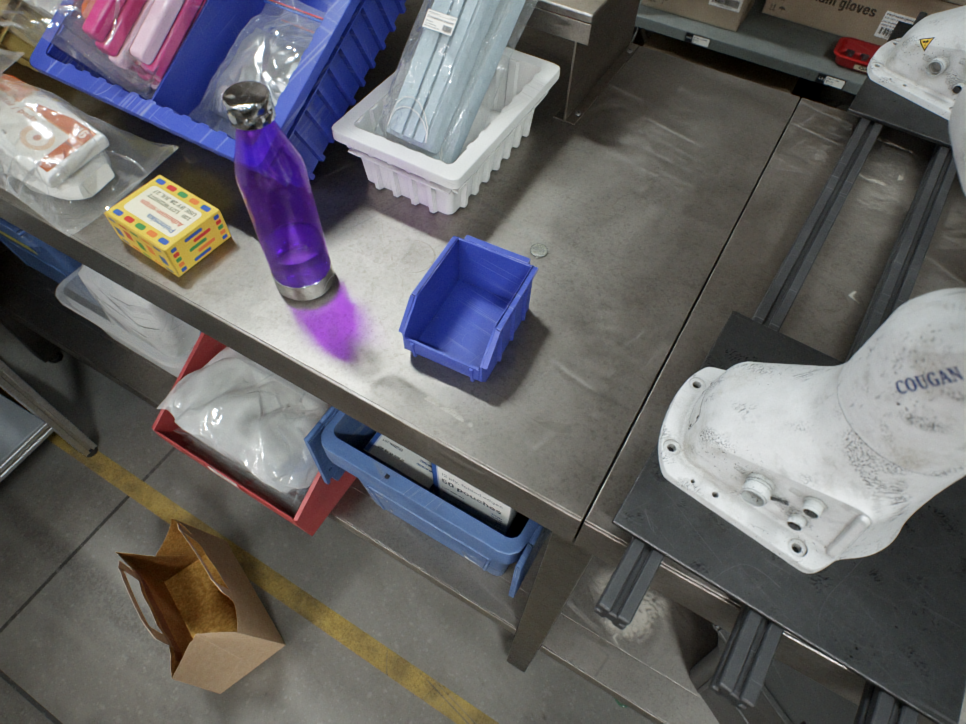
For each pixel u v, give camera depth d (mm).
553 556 736
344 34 757
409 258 783
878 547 544
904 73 927
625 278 770
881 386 424
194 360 1254
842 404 467
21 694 1440
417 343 666
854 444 461
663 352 710
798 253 755
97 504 1690
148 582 1435
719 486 573
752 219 830
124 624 1525
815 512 498
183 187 848
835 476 485
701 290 821
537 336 719
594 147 906
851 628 516
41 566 1598
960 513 572
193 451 1345
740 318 692
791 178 876
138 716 1419
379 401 669
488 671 1480
